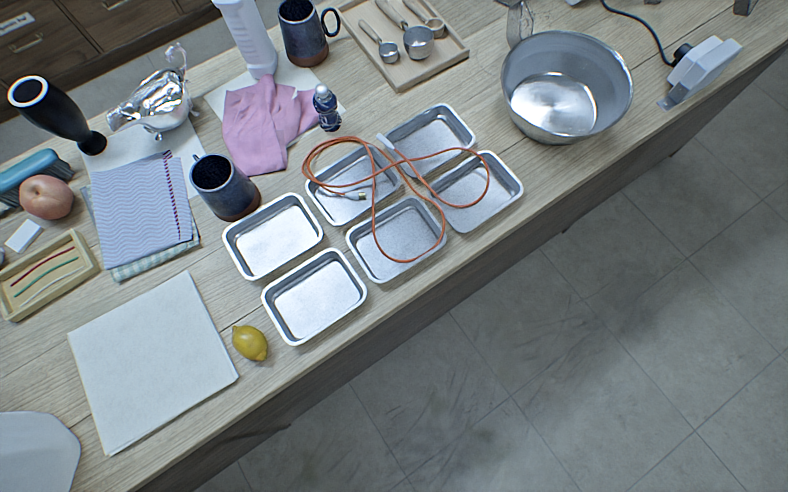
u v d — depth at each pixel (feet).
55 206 2.490
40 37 5.560
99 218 2.577
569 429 4.798
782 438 4.744
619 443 4.744
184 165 2.766
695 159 5.966
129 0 5.782
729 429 4.781
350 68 3.024
